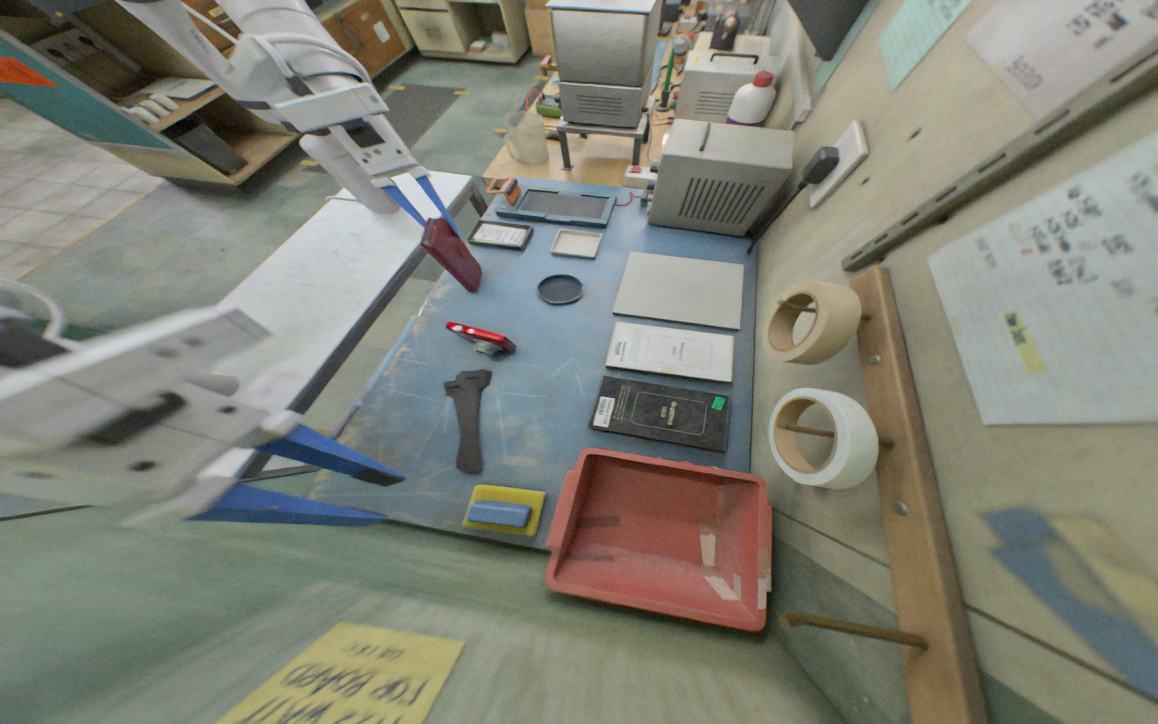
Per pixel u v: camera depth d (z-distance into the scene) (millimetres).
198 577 223
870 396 219
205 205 1736
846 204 325
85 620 174
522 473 380
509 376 440
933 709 141
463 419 407
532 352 458
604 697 178
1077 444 126
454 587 260
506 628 222
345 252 727
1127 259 124
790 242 434
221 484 147
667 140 443
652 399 406
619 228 580
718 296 494
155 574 219
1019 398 146
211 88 1565
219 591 213
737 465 384
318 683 158
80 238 1615
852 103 364
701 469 303
